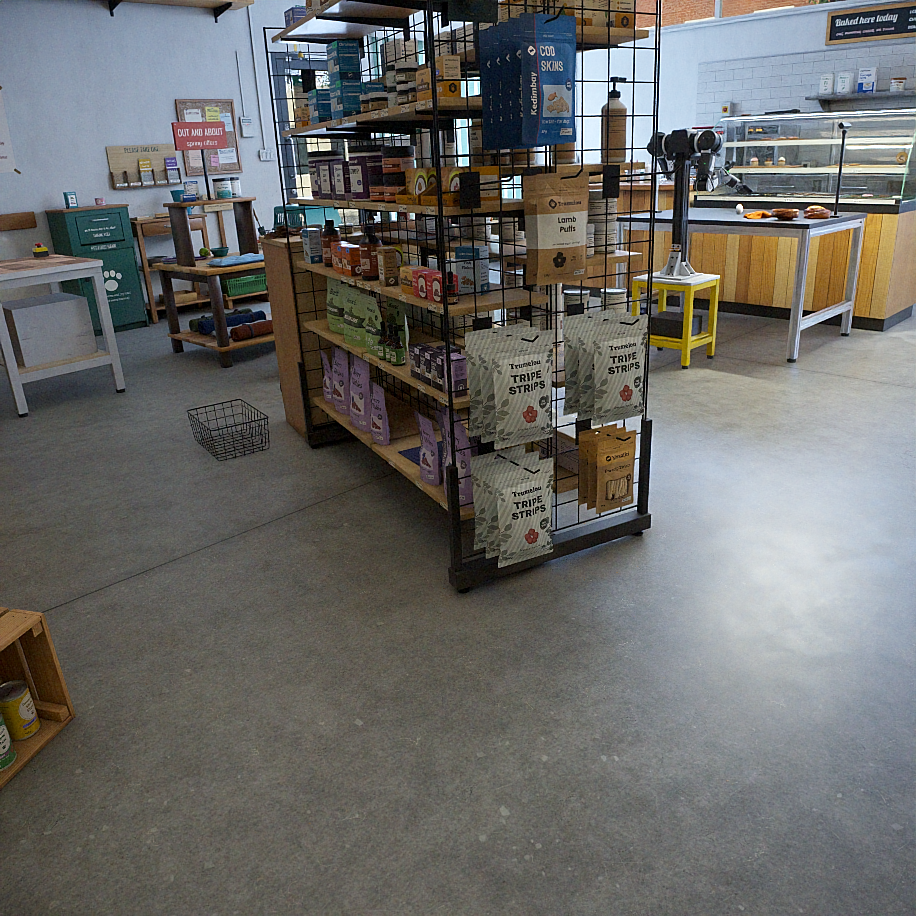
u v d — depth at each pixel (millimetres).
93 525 2614
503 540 1872
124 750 1572
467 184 1737
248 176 6780
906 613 1898
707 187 3808
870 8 6324
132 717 1670
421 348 2107
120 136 5923
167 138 6189
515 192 9223
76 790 1468
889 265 4569
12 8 5173
